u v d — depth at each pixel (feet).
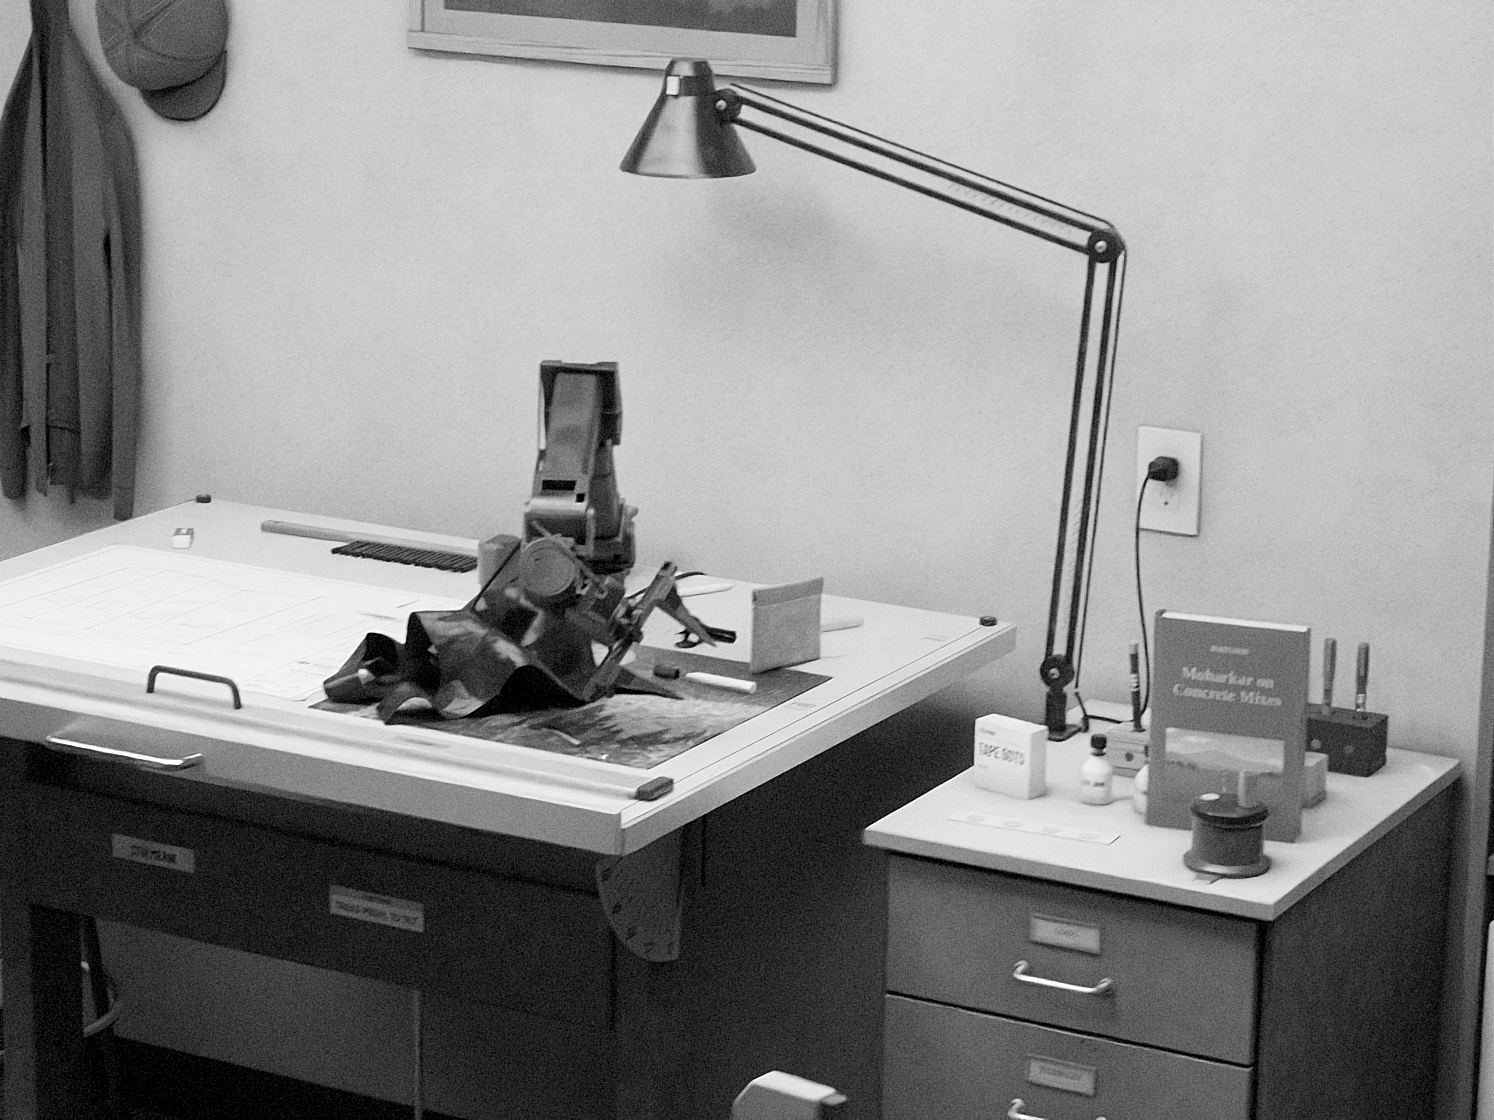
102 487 17.932
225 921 15.122
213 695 14.294
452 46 16.446
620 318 16.383
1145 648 15.131
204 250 17.371
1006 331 15.515
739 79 15.873
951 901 13.907
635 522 16.553
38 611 15.389
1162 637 13.857
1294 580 15.127
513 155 16.477
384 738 13.687
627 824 12.928
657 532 16.510
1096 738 14.220
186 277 17.451
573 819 12.943
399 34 16.633
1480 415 14.621
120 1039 18.549
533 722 14.001
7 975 15.758
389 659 14.701
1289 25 14.675
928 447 15.793
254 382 17.385
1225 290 15.021
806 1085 8.835
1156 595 15.430
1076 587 14.945
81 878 15.437
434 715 14.051
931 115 15.483
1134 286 15.205
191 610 15.440
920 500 15.861
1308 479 15.013
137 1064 18.529
